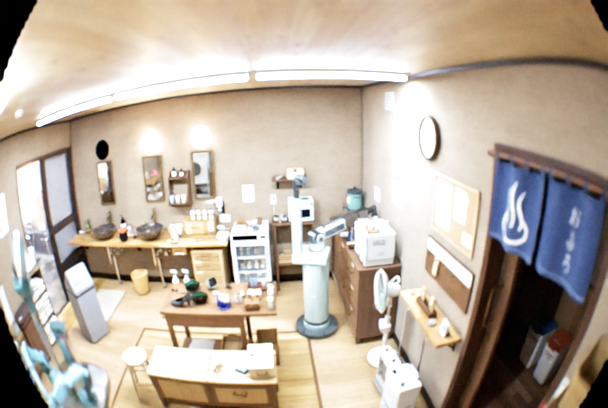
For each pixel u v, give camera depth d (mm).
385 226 2905
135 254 4137
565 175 874
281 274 4470
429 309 2100
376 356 2839
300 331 3286
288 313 3700
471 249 1726
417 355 2497
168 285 4194
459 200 1877
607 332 460
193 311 2404
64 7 345
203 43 1172
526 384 1948
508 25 719
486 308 1644
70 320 2832
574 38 519
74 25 489
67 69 872
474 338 1692
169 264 4237
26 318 1605
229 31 1043
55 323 1012
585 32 402
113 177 3848
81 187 3787
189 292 2441
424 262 2449
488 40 975
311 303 3236
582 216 782
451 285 1962
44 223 4480
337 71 2316
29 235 4362
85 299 2578
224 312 2428
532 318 2634
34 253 4393
